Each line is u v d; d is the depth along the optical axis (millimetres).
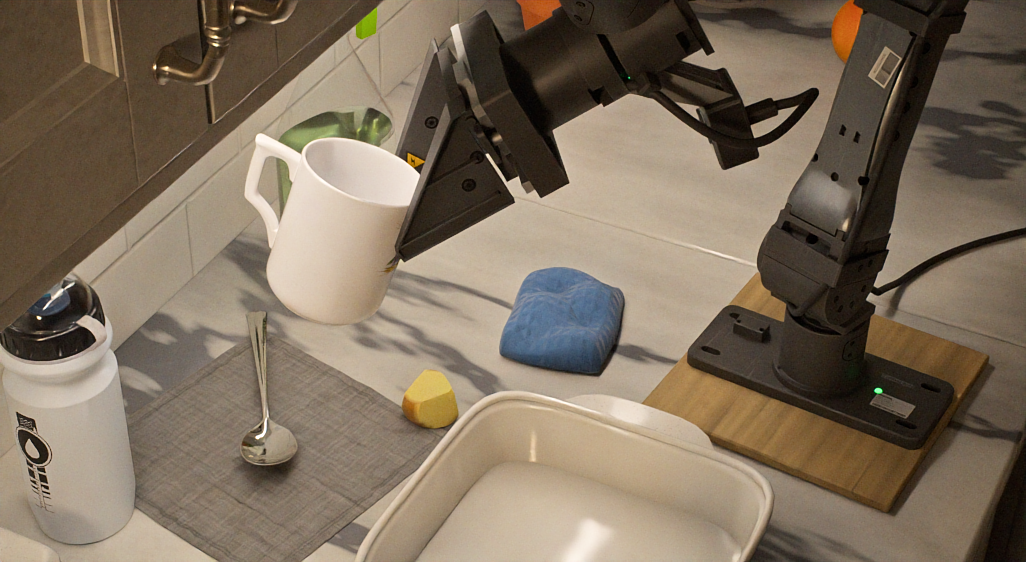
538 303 1459
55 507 1275
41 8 751
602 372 1451
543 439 1347
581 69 1042
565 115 1062
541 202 1633
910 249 1582
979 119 1744
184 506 1329
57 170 777
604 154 1692
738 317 1460
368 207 1062
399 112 1745
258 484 1346
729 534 1302
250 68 893
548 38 1050
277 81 959
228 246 1577
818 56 1832
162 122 838
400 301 1519
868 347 1463
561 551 1288
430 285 1536
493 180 1069
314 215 1073
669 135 1718
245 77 891
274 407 1412
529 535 1300
